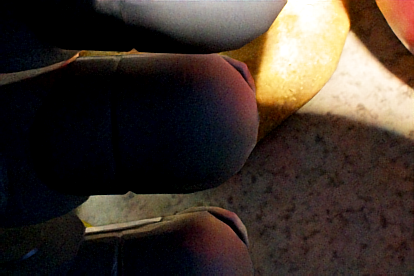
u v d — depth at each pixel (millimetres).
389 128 157
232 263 88
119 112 80
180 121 79
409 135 155
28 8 66
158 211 176
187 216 93
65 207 89
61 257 88
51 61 71
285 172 164
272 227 160
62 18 66
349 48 171
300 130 167
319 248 153
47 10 66
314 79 162
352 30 173
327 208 156
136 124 80
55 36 69
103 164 82
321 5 166
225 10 64
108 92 81
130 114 80
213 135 80
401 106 158
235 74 84
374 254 147
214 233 90
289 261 155
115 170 83
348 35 173
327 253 152
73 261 88
